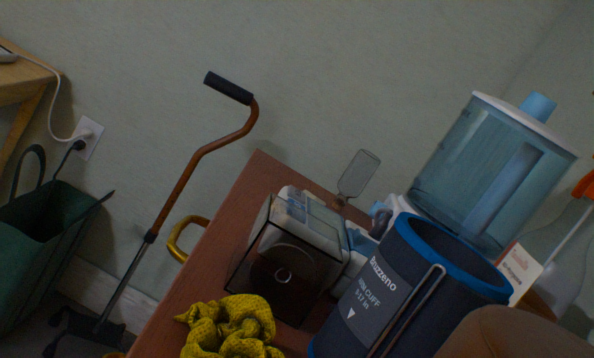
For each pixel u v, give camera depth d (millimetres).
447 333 458
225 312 471
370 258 502
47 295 1799
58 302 1841
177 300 486
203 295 514
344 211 984
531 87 1475
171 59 1693
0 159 1734
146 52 1694
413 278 460
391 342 461
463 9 1600
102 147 1773
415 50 1635
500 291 459
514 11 1592
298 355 513
